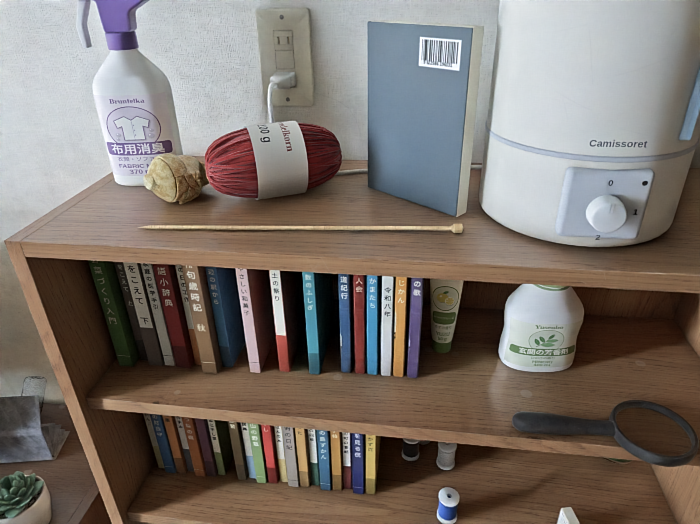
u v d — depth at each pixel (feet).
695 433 1.809
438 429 1.906
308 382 2.139
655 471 2.567
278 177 1.845
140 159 2.062
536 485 2.521
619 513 2.383
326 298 2.247
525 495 2.475
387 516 2.396
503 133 1.595
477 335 2.387
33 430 2.942
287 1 2.116
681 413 1.947
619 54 1.300
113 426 2.305
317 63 2.217
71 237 1.724
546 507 2.417
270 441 2.418
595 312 2.502
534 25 1.394
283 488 2.538
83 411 2.087
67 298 1.957
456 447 2.565
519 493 2.485
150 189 1.877
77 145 2.568
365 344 2.100
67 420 3.353
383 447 2.742
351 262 1.565
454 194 1.760
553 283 1.503
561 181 1.497
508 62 1.514
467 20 2.056
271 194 1.904
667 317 2.460
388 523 2.365
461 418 1.950
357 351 2.116
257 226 1.727
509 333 2.125
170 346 2.196
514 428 1.902
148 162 2.069
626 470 2.584
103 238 1.712
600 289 2.439
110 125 2.003
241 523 2.382
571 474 2.571
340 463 2.425
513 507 2.421
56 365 1.968
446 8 2.046
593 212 1.439
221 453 2.537
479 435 1.885
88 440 2.160
